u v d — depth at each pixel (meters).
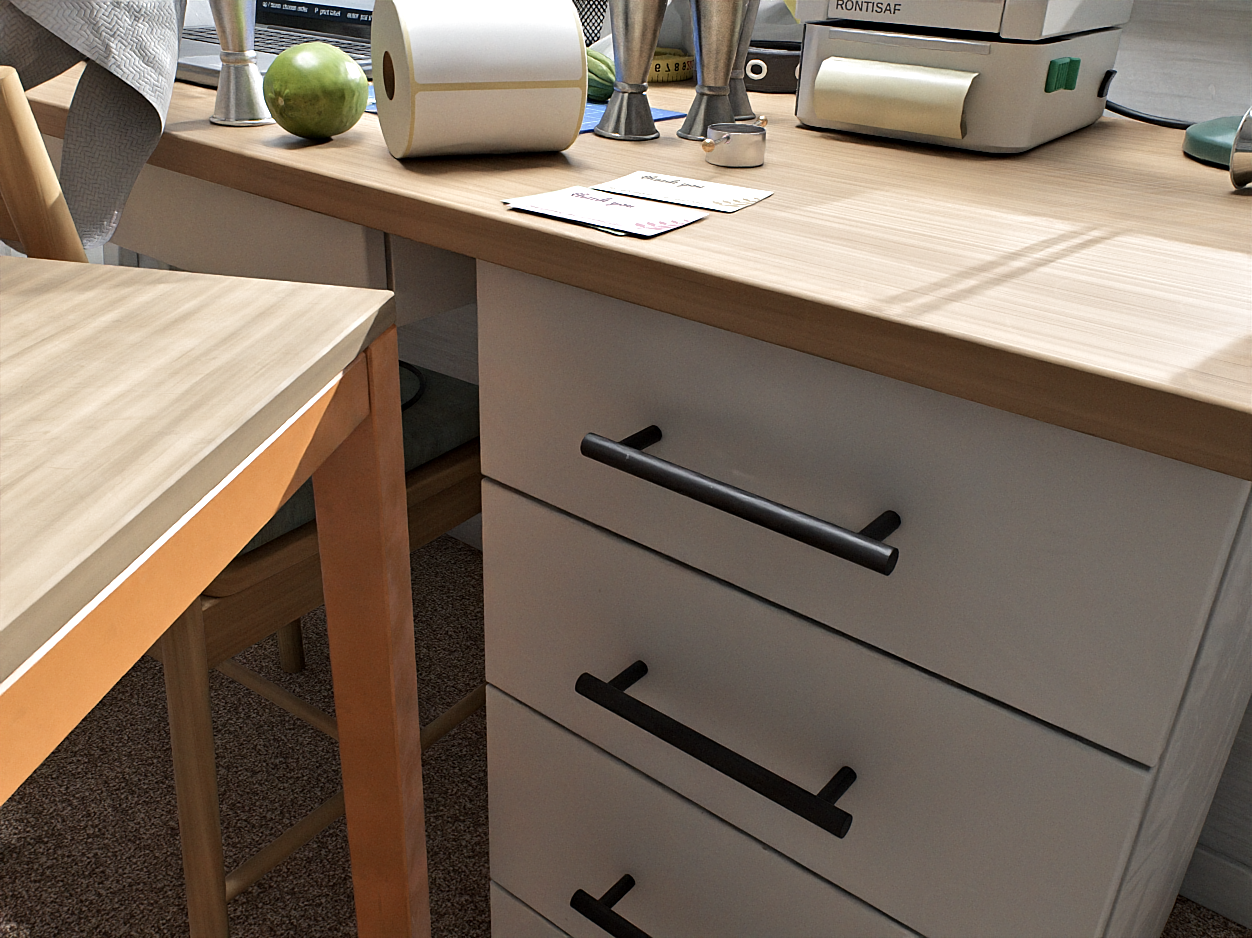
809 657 0.530
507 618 0.672
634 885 0.680
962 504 0.451
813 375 0.476
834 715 0.532
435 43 0.593
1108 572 0.421
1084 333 0.411
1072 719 0.452
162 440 0.372
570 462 0.591
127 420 0.385
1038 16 0.666
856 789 0.539
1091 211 0.589
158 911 1.059
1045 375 0.391
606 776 0.662
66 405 0.394
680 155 0.687
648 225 0.524
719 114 0.730
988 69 0.694
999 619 0.458
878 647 0.502
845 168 0.669
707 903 0.641
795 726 0.551
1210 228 0.565
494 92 0.612
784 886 0.595
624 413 0.554
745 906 0.621
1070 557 0.429
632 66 0.710
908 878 0.537
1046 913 0.492
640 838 0.661
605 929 0.649
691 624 0.573
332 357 0.460
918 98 0.706
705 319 0.477
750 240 0.513
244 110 0.720
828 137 0.761
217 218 0.728
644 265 0.489
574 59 0.624
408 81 0.591
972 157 0.714
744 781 0.532
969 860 0.509
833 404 0.474
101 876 1.094
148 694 1.344
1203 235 0.551
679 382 0.524
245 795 1.199
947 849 0.515
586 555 0.607
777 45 0.995
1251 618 0.611
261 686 1.091
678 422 0.533
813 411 0.482
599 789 0.671
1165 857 0.676
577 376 0.566
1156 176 0.680
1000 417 0.428
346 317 0.488
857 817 0.545
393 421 0.541
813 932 0.592
